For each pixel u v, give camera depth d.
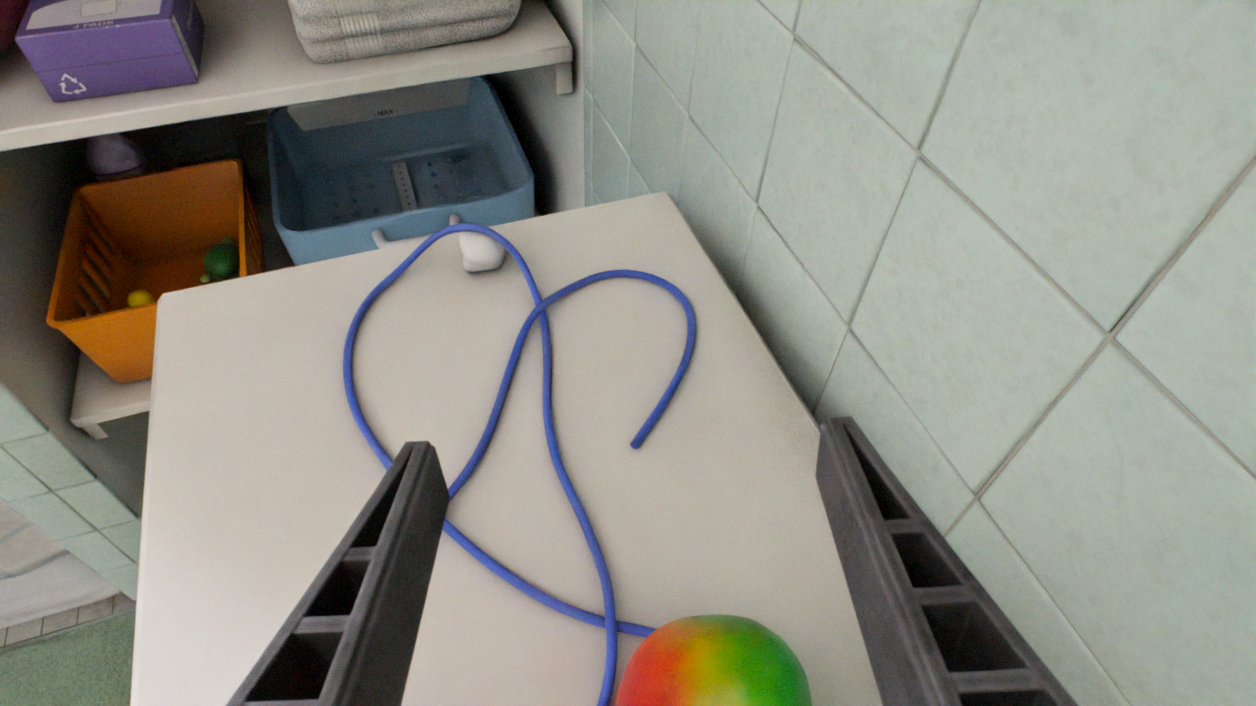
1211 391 0.209
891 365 0.358
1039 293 0.260
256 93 0.672
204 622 0.317
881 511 0.106
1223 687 0.227
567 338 0.431
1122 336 0.233
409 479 0.112
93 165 0.997
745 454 0.381
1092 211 0.232
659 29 0.529
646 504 0.361
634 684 0.255
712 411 0.399
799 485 0.370
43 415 0.841
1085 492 0.262
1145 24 0.201
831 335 0.405
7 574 1.004
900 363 0.350
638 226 0.499
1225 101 0.187
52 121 0.632
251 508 0.353
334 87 0.693
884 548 0.093
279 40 0.736
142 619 0.316
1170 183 0.206
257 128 1.293
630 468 0.374
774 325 0.469
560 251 0.480
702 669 0.233
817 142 0.372
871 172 0.336
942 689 0.076
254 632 0.315
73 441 0.893
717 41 0.448
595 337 0.432
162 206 1.023
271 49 0.724
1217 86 0.188
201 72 0.692
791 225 0.417
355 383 0.404
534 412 0.395
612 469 0.373
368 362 0.414
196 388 0.399
